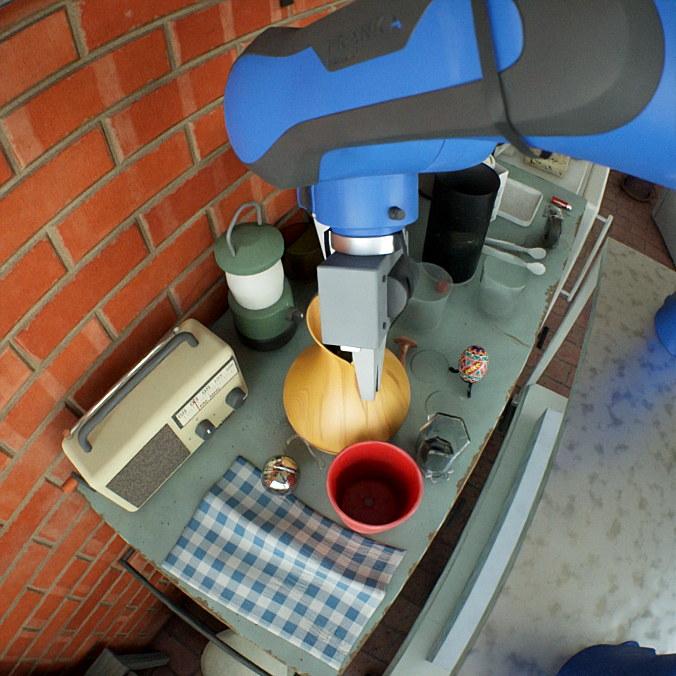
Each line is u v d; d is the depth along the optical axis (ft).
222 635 2.969
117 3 1.037
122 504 1.721
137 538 1.806
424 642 3.221
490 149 0.888
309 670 1.503
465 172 2.297
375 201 1.134
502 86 0.349
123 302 1.807
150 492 1.842
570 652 1.504
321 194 1.188
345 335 1.252
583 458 2.040
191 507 1.902
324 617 1.633
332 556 1.740
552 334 5.802
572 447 2.077
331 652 1.546
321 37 0.524
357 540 1.822
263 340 2.264
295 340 2.392
